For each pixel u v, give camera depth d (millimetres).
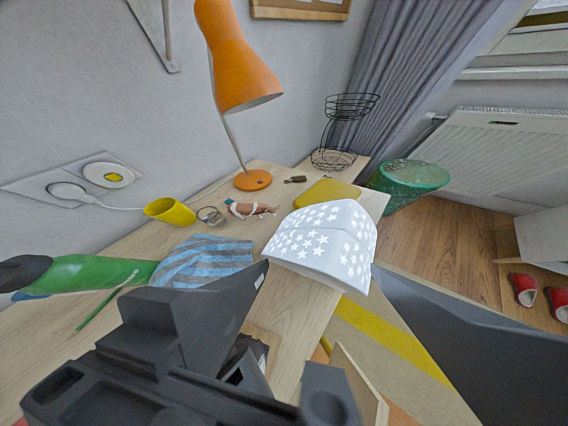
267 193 436
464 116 668
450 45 504
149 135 292
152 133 294
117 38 203
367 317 682
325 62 582
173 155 349
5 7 146
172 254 286
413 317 62
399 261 844
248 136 498
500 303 681
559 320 620
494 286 727
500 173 774
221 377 111
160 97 272
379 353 602
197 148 384
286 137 684
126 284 230
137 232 375
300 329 220
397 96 671
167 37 214
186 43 257
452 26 470
